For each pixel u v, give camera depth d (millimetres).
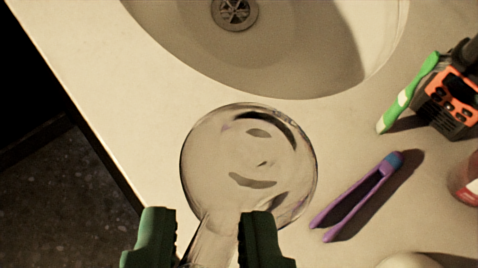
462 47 558
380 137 653
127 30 676
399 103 575
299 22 879
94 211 1576
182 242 612
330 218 626
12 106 1376
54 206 1575
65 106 1524
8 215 1563
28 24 673
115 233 1562
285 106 659
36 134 1535
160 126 646
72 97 652
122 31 675
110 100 652
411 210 632
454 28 695
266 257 191
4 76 1258
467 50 539
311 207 628
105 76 659
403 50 684
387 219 628
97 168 1608
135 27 677
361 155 647
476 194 594
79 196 1585
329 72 823
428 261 597
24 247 1542
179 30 863
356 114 660
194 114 651
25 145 1548
